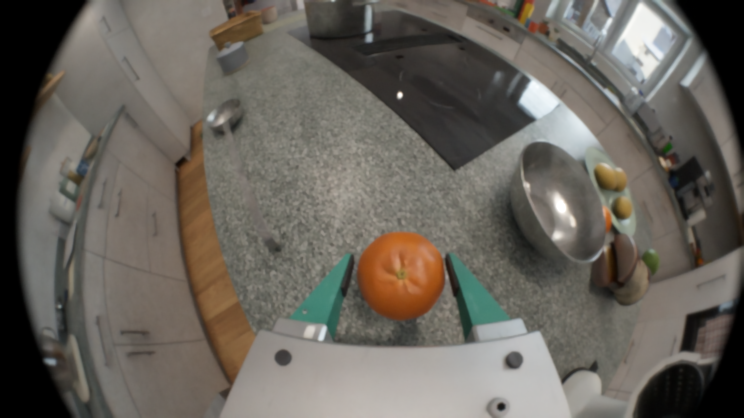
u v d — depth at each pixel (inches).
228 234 8.95
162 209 36.33
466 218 9.77
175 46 30.57
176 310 27.49
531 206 6.86
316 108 12.39
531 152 8.97
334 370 2.03
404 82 13.63
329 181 10.24
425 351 2.22
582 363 6.57
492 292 8.45
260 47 17.91
